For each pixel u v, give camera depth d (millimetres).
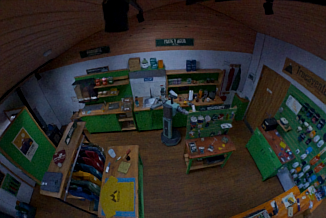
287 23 1063
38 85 3005
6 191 1310
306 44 1233
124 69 3192
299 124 1909
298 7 574
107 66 3065
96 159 2169
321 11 372
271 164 2248
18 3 120
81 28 1010
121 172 2080
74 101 3624
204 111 2252
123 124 4083
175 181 2766
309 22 649
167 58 3185
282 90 2358
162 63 3014
